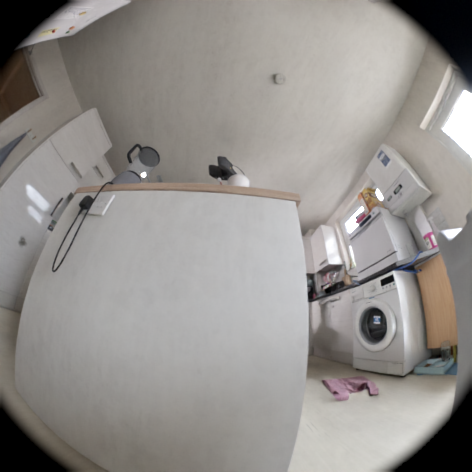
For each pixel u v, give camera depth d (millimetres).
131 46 679
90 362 202
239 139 1762
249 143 1797
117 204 437
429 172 693
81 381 169
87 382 172
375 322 893
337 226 2580
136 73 976
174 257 350
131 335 253
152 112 1442
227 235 382
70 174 1066
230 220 406
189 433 150
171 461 98
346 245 2359
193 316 285
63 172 969
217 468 96
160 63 927
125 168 2224
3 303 358
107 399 163
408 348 490
